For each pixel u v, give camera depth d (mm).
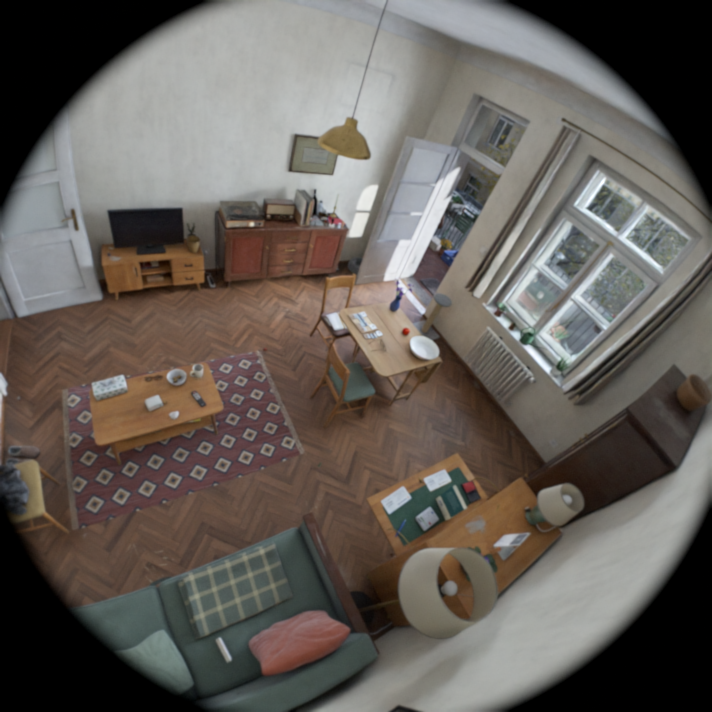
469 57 3420
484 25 1681
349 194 4459
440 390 4079
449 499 2161
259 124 3257
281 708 1233
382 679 1351
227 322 3814
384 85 3513
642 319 2666
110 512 2242
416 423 3636
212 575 1831
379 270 5064
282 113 3278
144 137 2822
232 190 3663
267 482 2769
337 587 1877
